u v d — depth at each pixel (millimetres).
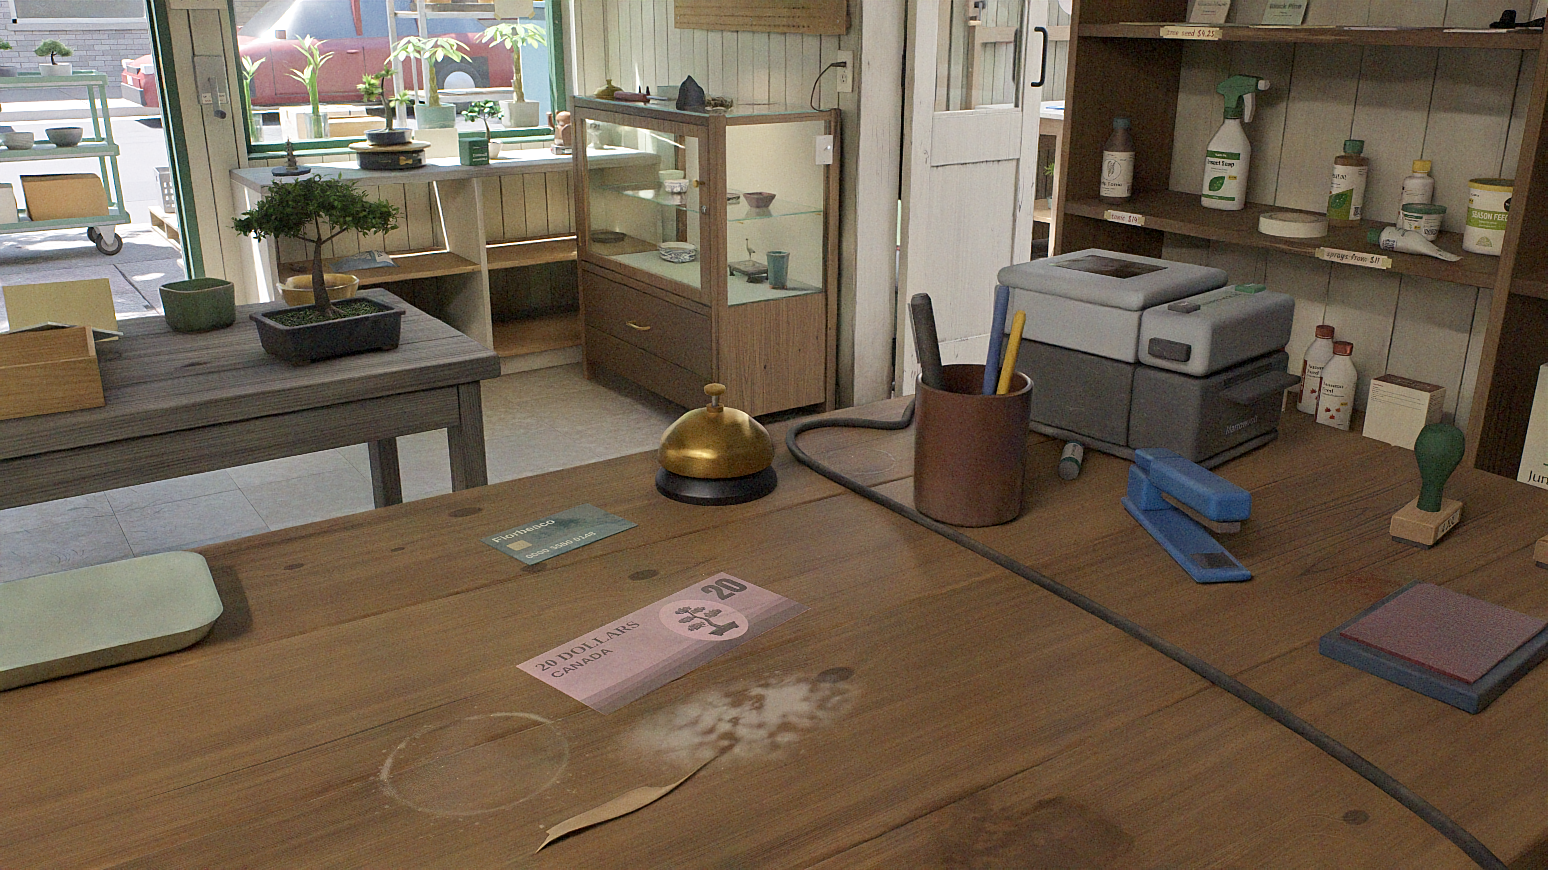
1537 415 1864
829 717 603
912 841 515
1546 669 647
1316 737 577
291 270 4146
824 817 530
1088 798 542
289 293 2172
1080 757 572
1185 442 890
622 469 921
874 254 3739
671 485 866
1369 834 519
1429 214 2106
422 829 522
